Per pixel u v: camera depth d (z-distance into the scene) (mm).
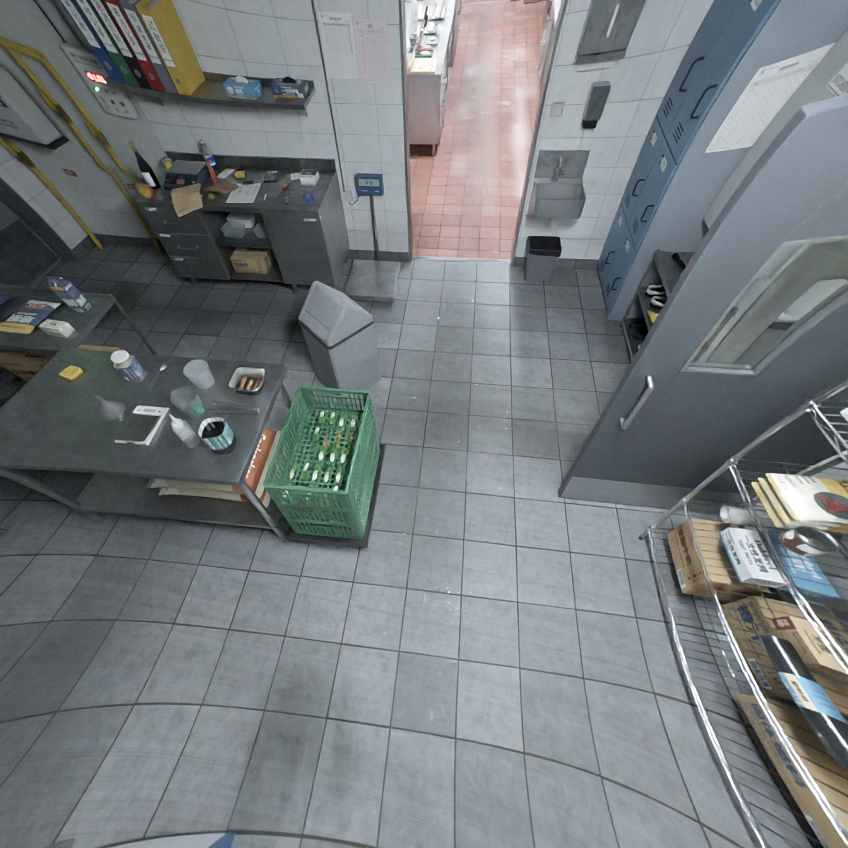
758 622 2006
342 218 3889
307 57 3063
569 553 2535
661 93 3019
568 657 2226
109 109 3487
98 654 2326
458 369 3407
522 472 2851
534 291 3936
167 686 2220
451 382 3331
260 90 3077
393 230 4009
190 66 3096
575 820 1934
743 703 2000
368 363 3112
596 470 2409
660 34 2836
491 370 3390
